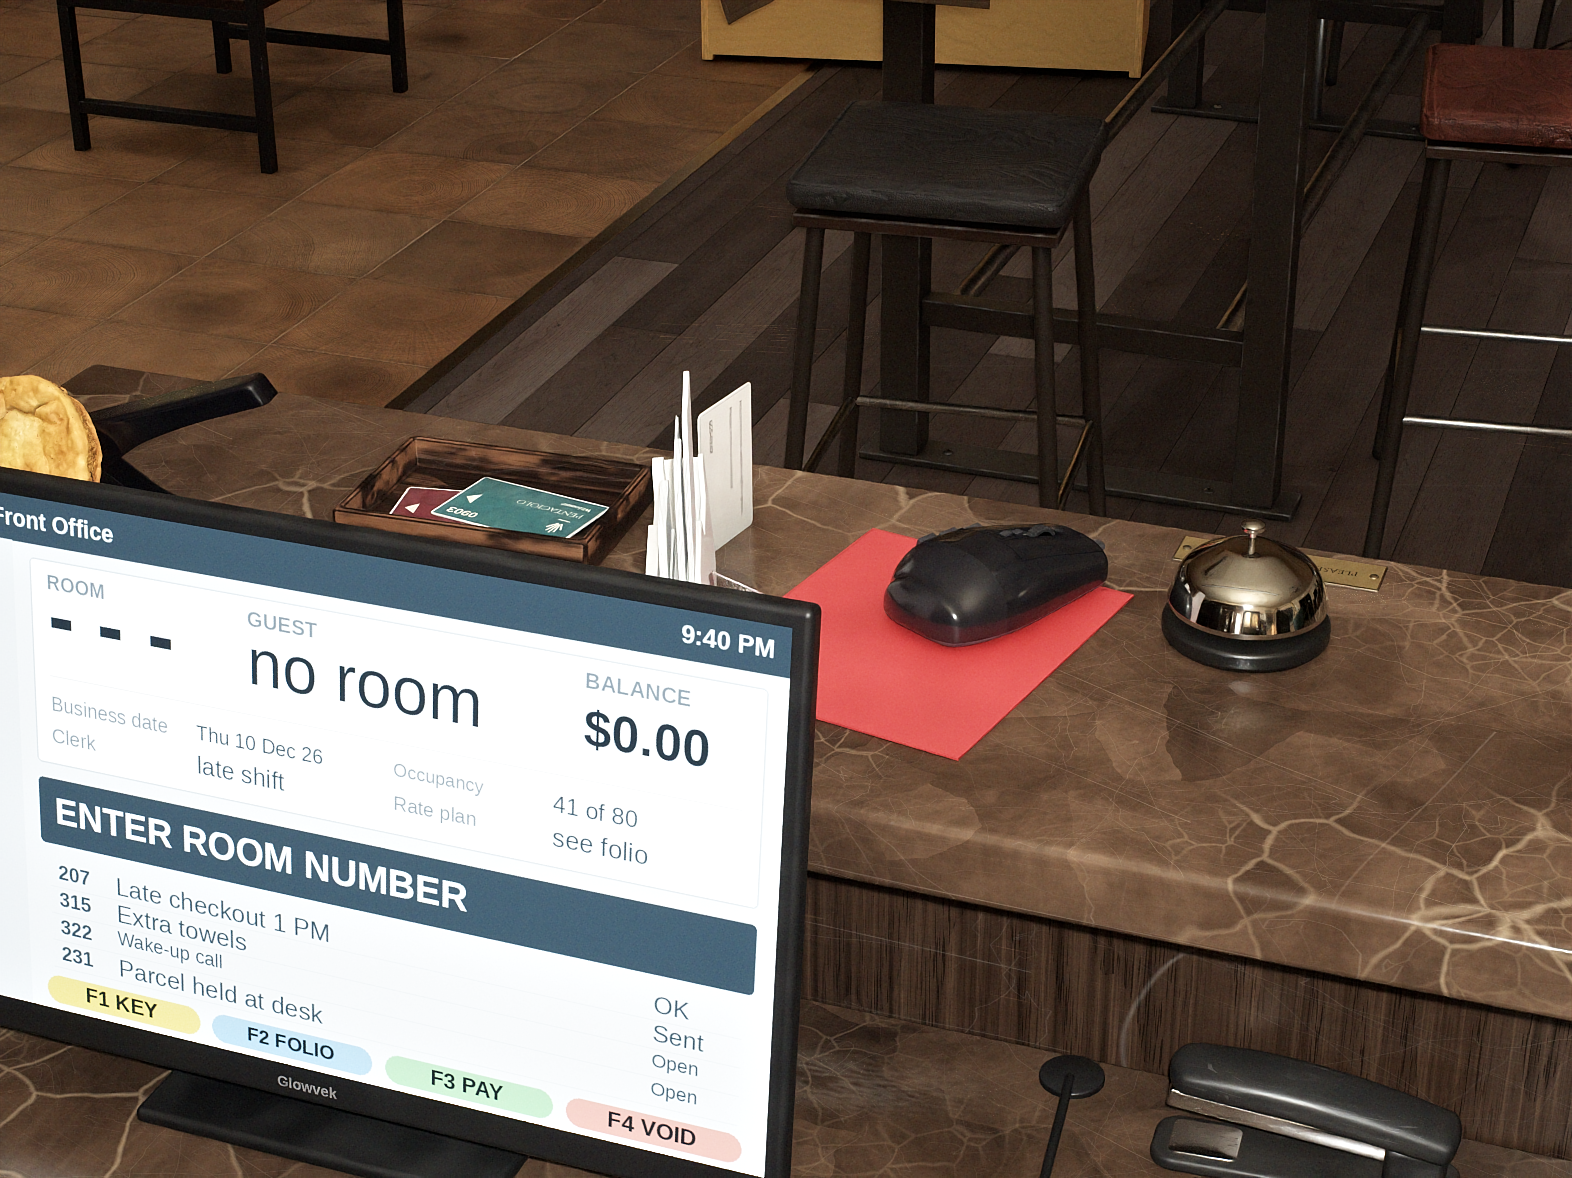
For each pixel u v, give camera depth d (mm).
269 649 1308
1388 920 1229
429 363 4618
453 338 4713
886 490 1610
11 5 6549
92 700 1352
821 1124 1419
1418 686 1405
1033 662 1426
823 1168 1389
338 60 6130
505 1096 1335
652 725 1248
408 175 5449
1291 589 1411
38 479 1329
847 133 3586
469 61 6115
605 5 6498
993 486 4189
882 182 3424
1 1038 1486
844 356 4634
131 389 1747
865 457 4276
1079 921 1287
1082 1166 1389
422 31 6322
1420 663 1426
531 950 1305
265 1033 1374
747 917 1260
